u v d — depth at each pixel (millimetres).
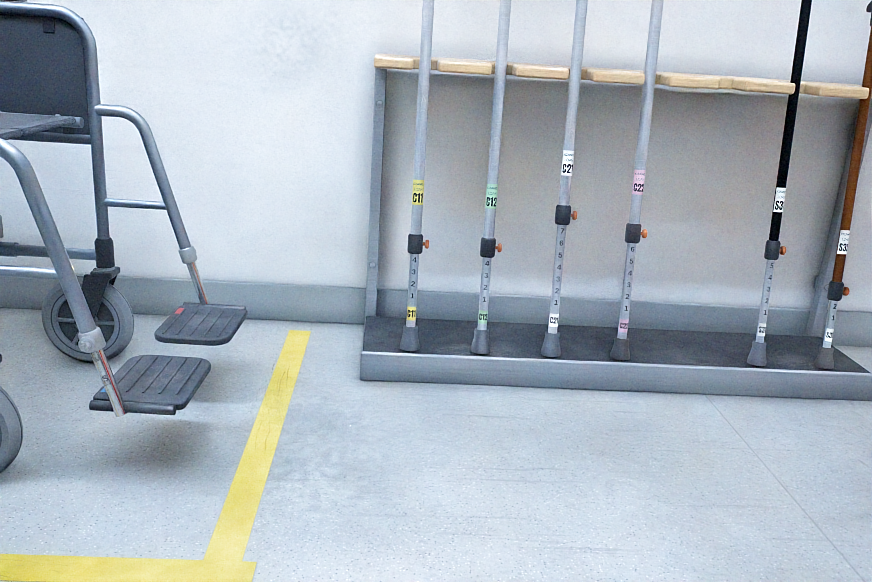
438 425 1411
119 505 1121
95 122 1415
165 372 1225
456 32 1677
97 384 1480
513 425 1429
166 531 1071
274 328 1809
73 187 1750
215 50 1669
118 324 1535
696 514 1192
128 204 1464
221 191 1766
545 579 1026
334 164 1756
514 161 1770
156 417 1373
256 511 1127
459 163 1767
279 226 1797
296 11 1651
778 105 1753
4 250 1489
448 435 1378
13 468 1194
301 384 1536
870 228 1854
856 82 1744
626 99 1736
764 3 1682
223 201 1773
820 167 1802
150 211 1774
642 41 1698
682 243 1848
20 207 1760
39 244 1788
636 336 1807
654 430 1446
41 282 1805
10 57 1389
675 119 1754
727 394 1612
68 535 1050
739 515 1197
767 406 1576
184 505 1131
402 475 1244
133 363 1249
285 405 1446
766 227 1843
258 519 1110
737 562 1086
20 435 1129
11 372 1506
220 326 1423
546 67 1501
